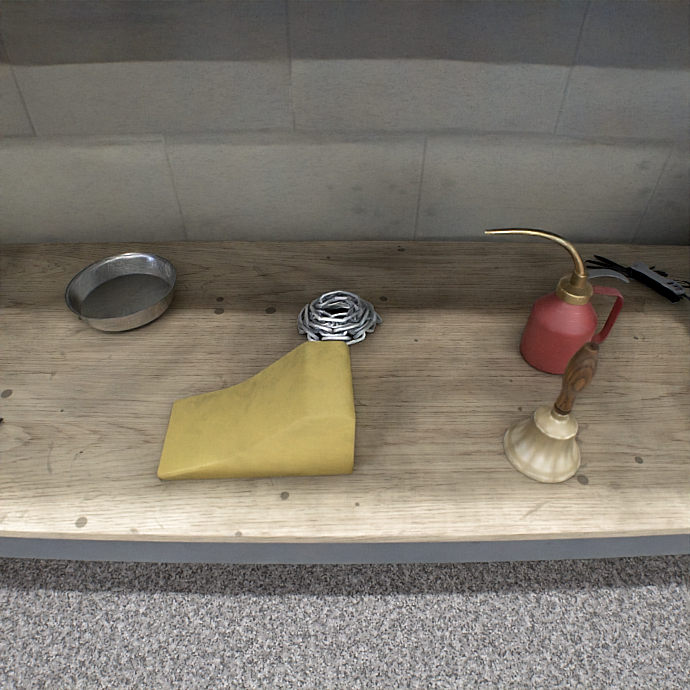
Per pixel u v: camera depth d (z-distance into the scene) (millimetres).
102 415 573
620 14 653
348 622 641
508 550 520
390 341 667
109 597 657
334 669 601
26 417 569
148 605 652
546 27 667
